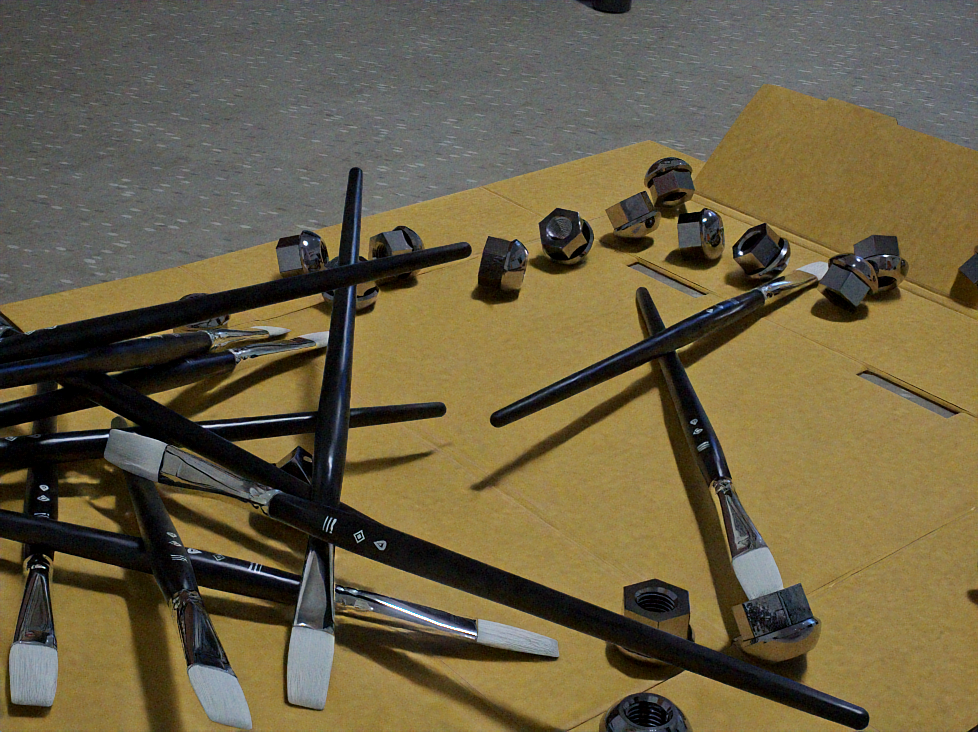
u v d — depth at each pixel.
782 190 0.746
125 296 0.658
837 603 0.474
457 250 0.506
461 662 0.443
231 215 0.754
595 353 0.623
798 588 0.440
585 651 0.450
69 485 0.503
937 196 0.694
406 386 0.595
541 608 0.405
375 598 0.444
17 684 0.384
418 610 0.444
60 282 0.681
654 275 0.700
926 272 0.681
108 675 0.404
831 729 0.421
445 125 0.883
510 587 0.409
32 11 1.091
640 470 0.543
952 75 0.994
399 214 0.751
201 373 0.560
